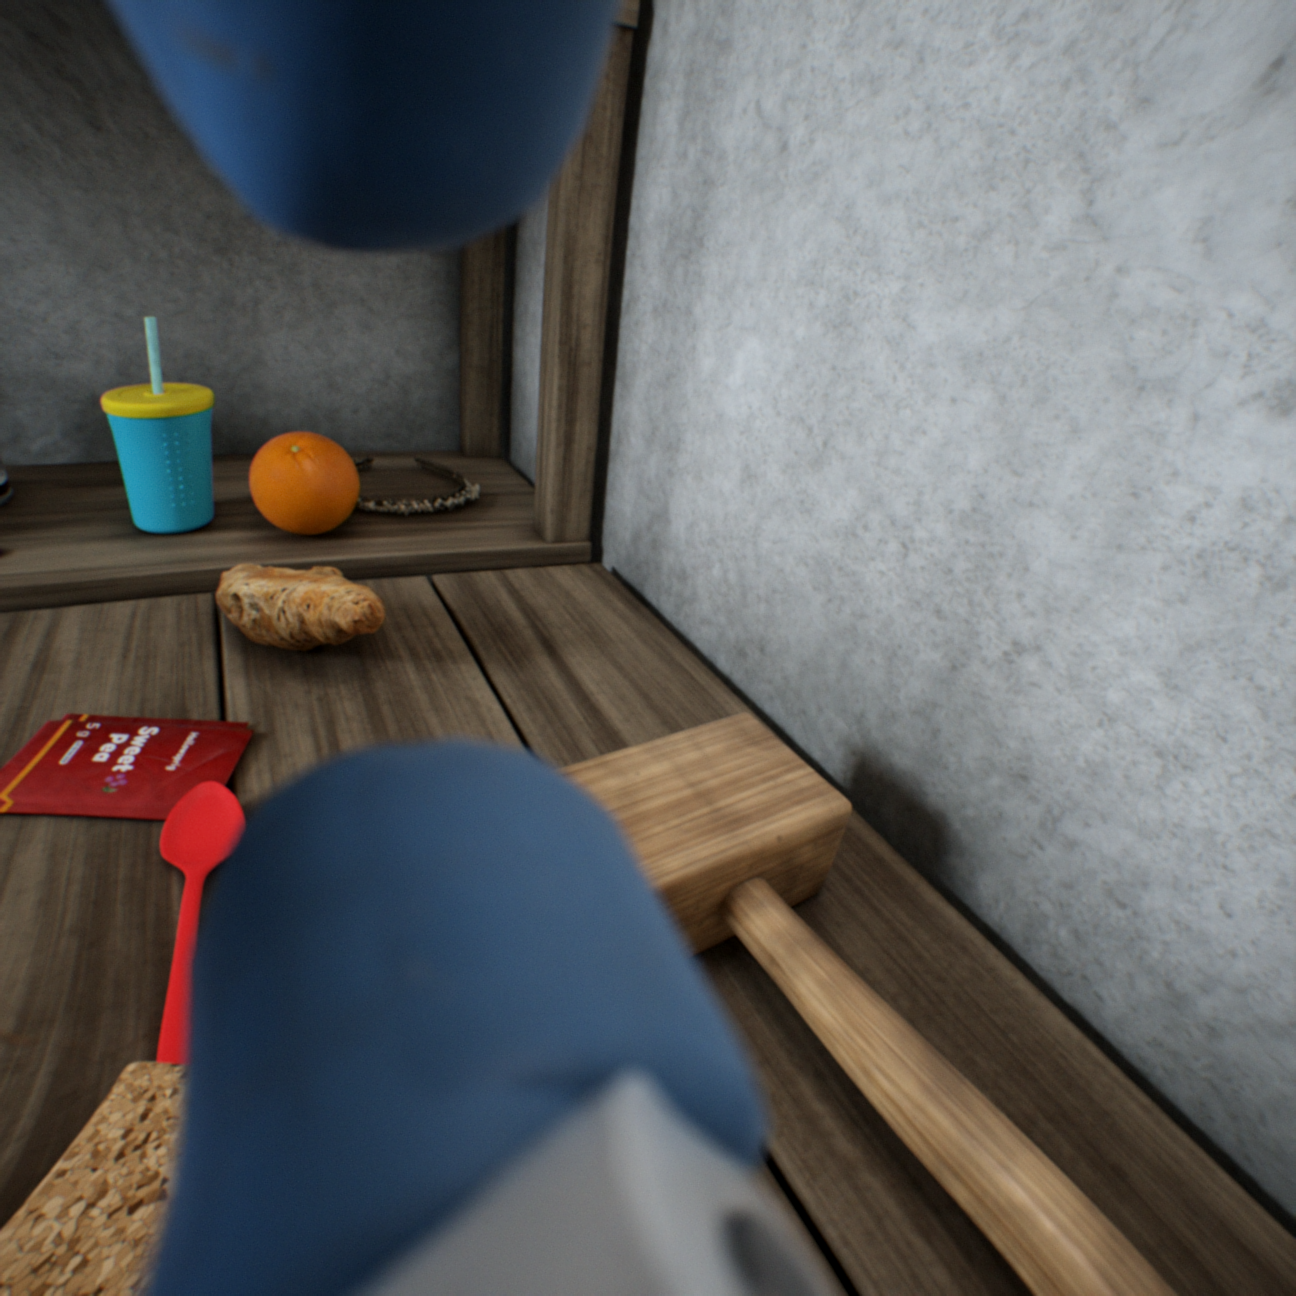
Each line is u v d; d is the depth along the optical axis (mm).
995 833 355
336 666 482
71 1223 190
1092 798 310
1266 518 240
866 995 273
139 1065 220
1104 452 287
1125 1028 305
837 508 421
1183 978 281
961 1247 230
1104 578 294
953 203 330
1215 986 270
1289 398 229
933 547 366
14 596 502
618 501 663
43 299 666
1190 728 271
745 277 467
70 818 339
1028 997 322
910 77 337
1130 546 283
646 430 602
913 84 336
